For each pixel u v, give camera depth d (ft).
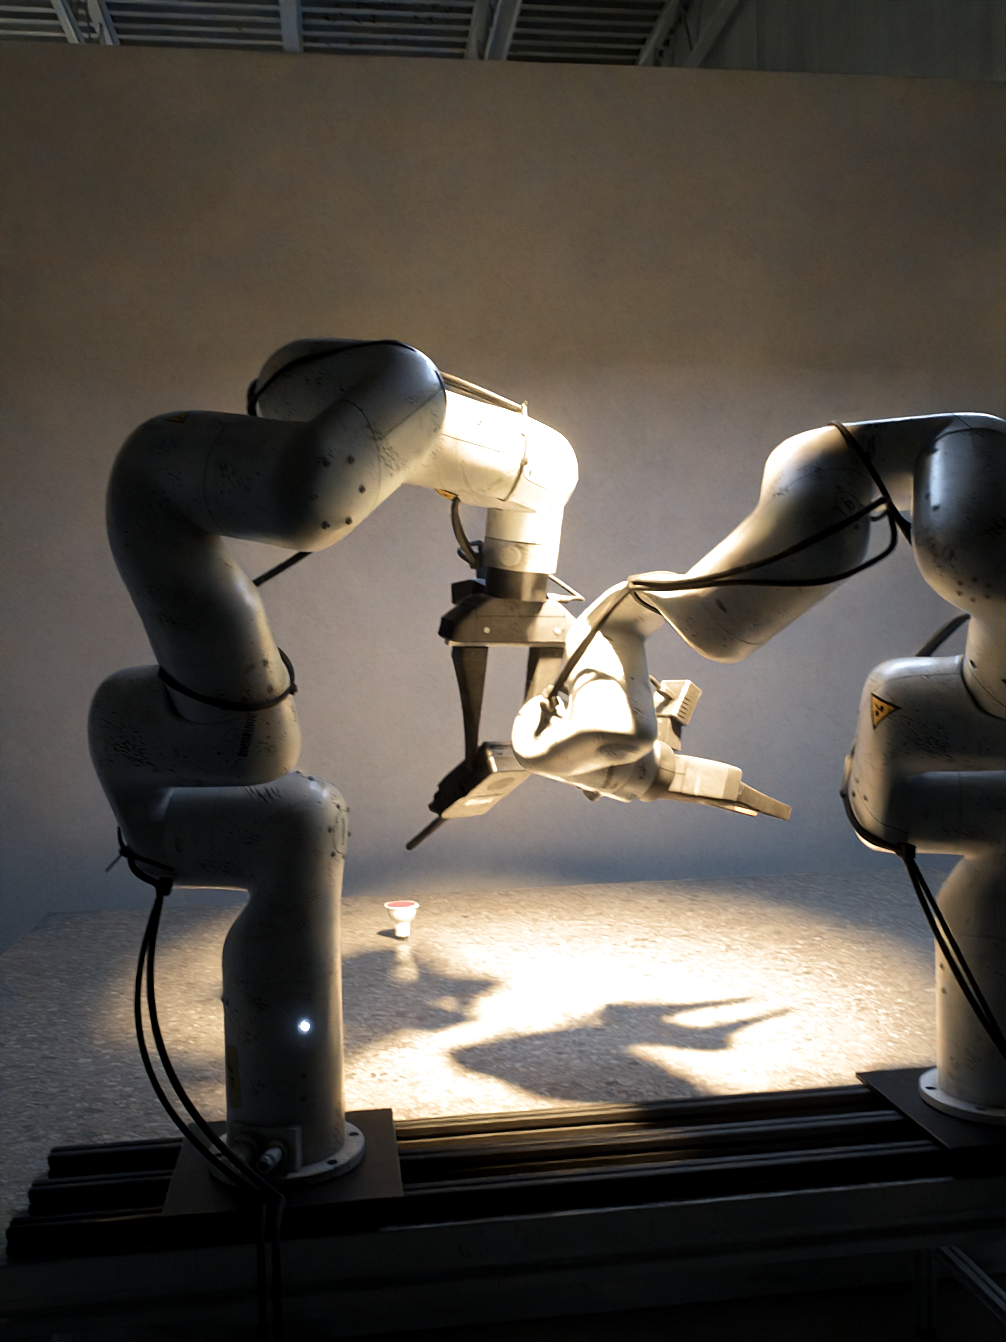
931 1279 7.461
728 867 7.908
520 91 7.593
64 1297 2.925
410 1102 3.839
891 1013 4.624
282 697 2.875
